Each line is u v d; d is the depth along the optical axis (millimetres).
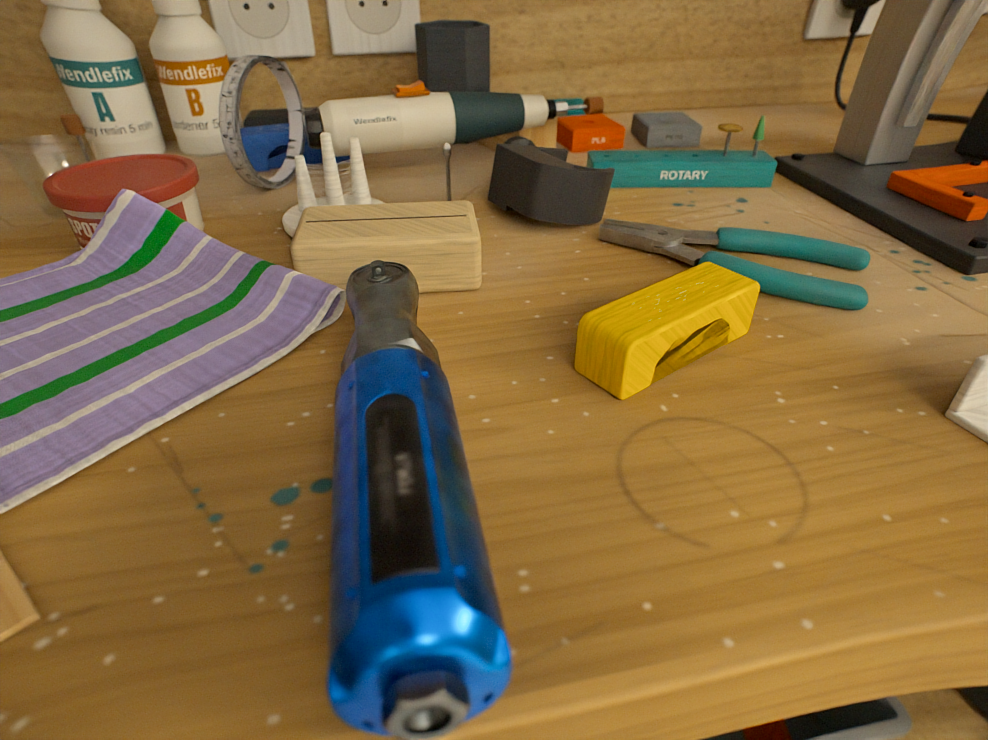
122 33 508
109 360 282
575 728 167
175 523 212
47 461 230
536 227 421
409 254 327
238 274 338
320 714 160
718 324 285
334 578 154
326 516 214
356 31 572
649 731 179
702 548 203
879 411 260
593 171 392
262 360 286
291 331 301
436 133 459
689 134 564
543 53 627
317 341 304
